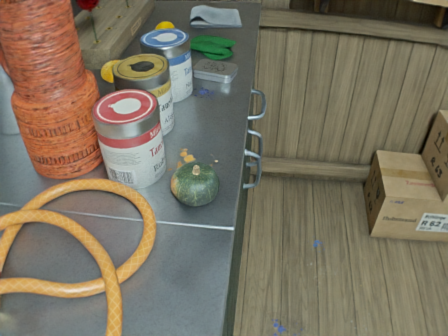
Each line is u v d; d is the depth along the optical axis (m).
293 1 1.313
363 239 1.600
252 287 1.431
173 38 0.751
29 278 0.445
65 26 0.510
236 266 1.025
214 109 0.787
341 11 1.316
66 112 0.559
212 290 0.485
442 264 1.495
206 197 0.568
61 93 0.550
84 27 0.990
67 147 0.592
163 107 0.684
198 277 0.499
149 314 0.456
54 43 0.503
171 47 0.723
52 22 0.486
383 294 1.398
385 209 1.491
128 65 0.666
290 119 1.651
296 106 1.605
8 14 0.452
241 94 0.831
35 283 0.440
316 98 1.568
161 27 0.992
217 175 0.599
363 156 1.742
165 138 0.715
